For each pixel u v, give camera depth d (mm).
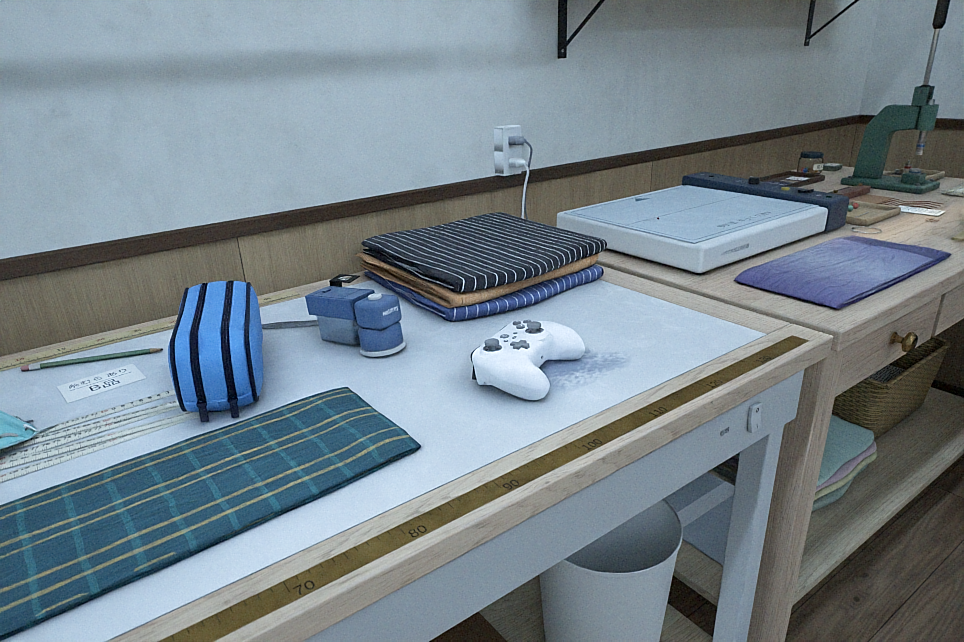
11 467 648
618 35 1430
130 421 722
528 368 716
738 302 989
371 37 1103
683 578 1290
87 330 979
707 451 790
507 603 1225
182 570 506
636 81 1505
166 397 773
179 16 928
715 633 1088
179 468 620
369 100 1134
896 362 1885
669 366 796
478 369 744
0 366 865
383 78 1138
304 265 1154
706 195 1422
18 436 676
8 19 819
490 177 1333
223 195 1037
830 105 2038
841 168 1961
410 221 1257
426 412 716
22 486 617
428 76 1188
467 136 1276
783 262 1105
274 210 1093
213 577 498
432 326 944
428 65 1181
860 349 982
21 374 848
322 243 1162
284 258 1129
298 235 1131
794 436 987
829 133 2085
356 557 511
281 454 636
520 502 574
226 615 462
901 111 1622
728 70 1691
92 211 936
